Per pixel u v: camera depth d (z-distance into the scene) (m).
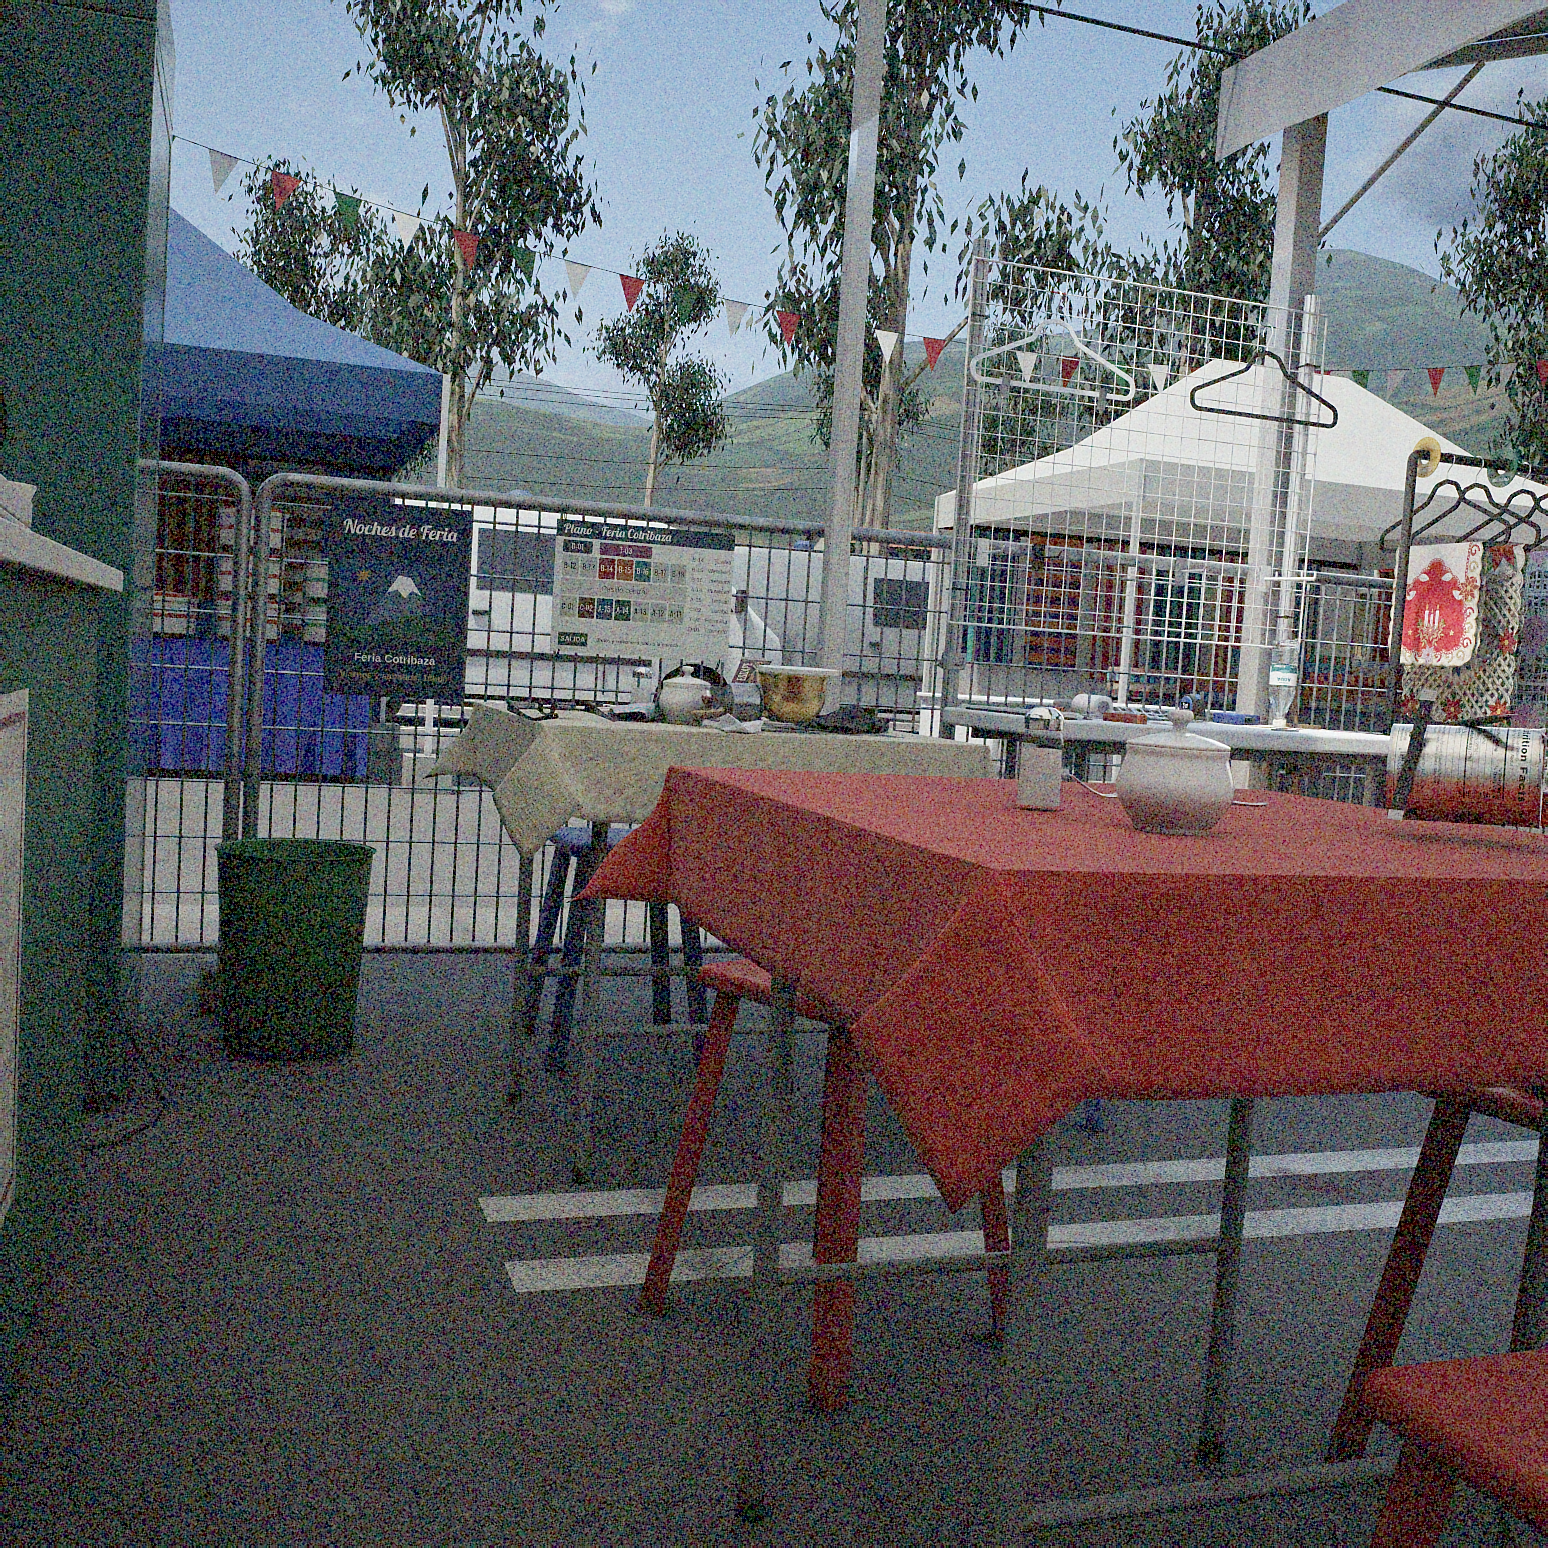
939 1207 2.403
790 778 1.481
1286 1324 2.036
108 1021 2.582
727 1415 1.696
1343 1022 0.971
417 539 3.363
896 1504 1.536
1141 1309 2.057
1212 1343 1.659
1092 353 3.697
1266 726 3.798
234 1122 2.591
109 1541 1.384
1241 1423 1.751
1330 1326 2.038
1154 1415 1.758
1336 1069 0.972
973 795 1.417
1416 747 1.229
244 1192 2.272
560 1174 2.442
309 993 2.977
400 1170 2.412
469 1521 1.457
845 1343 1.738
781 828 1.226
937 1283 2.102
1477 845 1.237
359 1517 1.451
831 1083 1.776
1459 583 3.725
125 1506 1.441
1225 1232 1.646
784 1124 1.463
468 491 3.399
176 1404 1.639
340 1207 2.238
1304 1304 2.107
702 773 1.469
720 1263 2.122
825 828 1.135
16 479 2.465
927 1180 2.524
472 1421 1.646
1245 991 0.945
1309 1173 2.686
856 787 1.423
